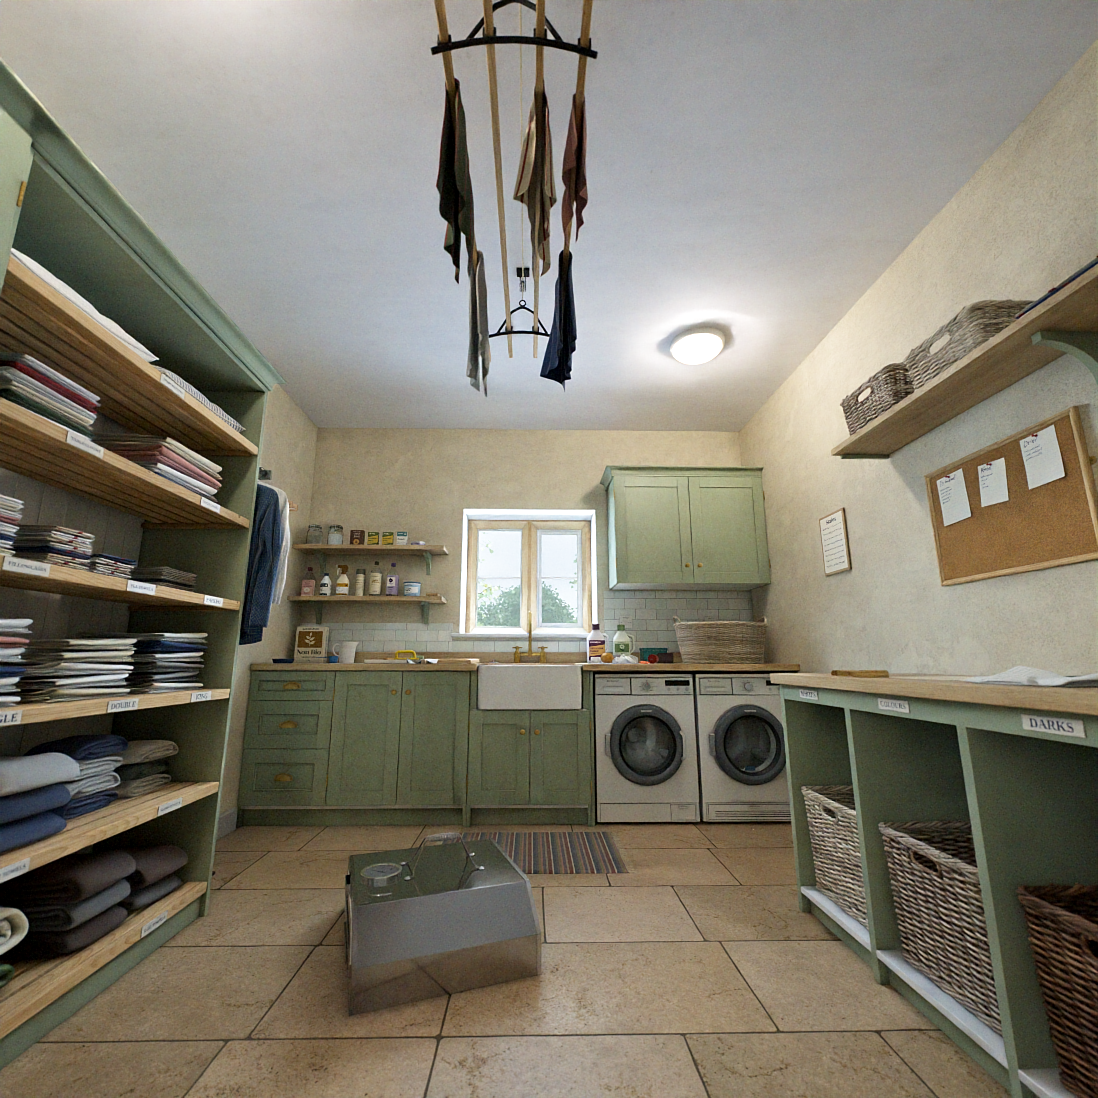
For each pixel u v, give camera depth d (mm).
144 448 1865
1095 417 1555
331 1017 1431
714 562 3668
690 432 4229
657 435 4218
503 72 1646
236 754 3039
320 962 1691
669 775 3112
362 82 1675
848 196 2085
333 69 1638
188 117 1783
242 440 2236
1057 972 1079
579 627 4281
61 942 1499
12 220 1221
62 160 1356
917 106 1746
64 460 1558
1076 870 1214
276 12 1493
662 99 1724
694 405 3802
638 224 2220
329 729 3128
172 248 2353
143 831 2042
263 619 2278
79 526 1959
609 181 2021
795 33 1542
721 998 1513
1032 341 1545
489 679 3190
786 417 3443
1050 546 1675
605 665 3223
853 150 1897
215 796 2073
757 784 3123
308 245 2335
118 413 2008
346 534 4000
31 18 1508
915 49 1582
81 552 1625
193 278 1822
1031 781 1251
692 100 1727
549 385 3526
